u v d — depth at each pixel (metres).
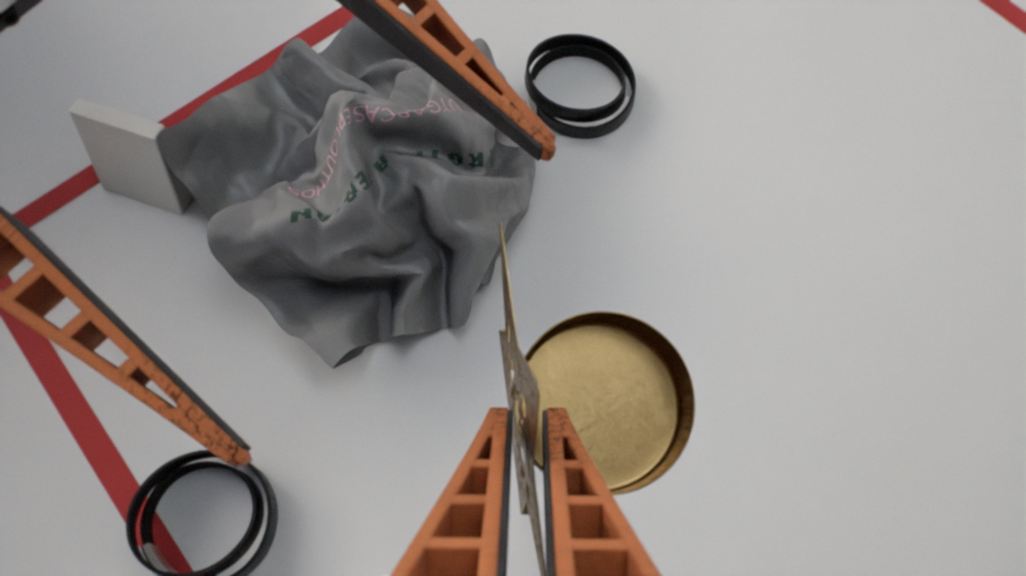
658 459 0.204
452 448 0.438
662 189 0.496
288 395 0.452
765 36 0.539
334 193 0.437
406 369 0.456
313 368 0.458
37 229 0.499
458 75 0.199
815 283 0.469
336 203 0.434
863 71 0.525
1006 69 0.523
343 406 0.449
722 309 0.464
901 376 0.446
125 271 0.486
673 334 0.459
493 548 0.126
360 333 0.438
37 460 0.442
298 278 0.458
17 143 0.524
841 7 0.546
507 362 0.192
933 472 0.425
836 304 0.463
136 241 0.493
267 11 0.560
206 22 0.558
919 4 0.545
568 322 0.203
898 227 0.481
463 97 0.205
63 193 0.508
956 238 0.477
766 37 0.538
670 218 0.488
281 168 0.496
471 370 0.455
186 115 0.528
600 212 0.491
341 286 0.463
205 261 0.486
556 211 0.492
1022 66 0.523
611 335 0.210
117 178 0.493
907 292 0.465
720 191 0.494
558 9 0.553
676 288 0.470
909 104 0.515
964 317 0.458
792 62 0.530
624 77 0.515
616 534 0.132
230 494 0.432
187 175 0.471
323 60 0.503
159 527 0.426
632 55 0.536
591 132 0.505
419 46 0.201
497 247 0.452
